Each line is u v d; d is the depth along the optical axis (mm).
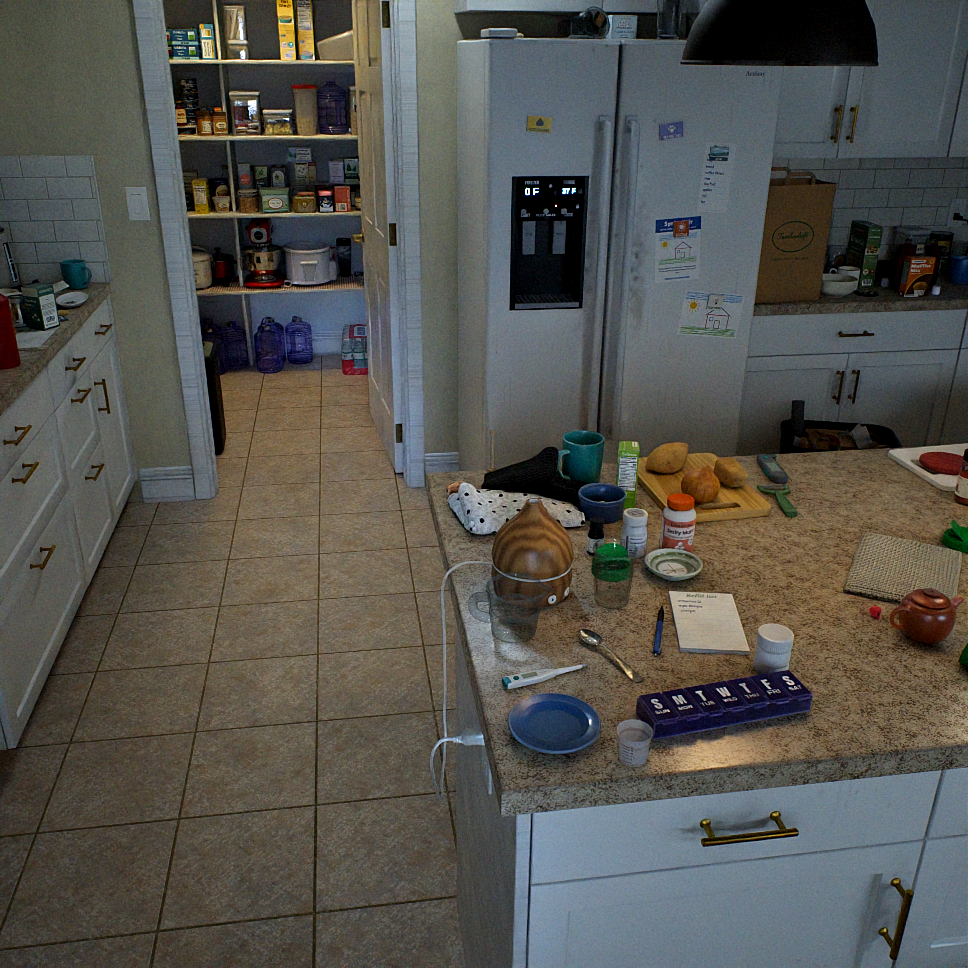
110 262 3560
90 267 3549
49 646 2694
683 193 2980
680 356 3202
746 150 2955
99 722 2654
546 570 1459
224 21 5088
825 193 3240
